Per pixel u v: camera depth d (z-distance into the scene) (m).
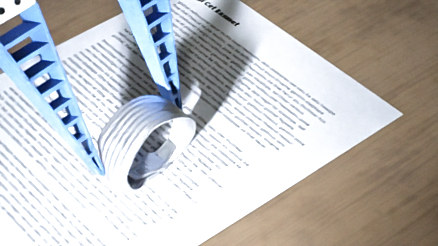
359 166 0.707
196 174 0.704
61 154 0.719
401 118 0.738
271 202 0.686
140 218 0.678
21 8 0.619
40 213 0.682
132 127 0.667
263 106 0.749
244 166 0.708
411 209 0.679
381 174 0.701
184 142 0.704
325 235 0.665
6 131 0.735
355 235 0.665
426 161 0.709
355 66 0.777
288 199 0.687
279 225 0.672
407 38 0.799
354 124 0.734
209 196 0.690
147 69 0.778
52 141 0.728
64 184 0.699
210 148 0.720
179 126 0.706
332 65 0.778
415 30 0.806
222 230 0.670
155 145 0.723
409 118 0.738
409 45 0.793
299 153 0.716
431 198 0.685
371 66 0.777
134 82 0.769
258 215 0.678
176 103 0.710
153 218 0.677
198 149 0.720
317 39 0.800
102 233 0.669
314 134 0.728
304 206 0.683
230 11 0.825
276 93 0.758
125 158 0.663
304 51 0.790
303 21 0.815
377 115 0.740
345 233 0.666
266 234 0.667
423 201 0.684
